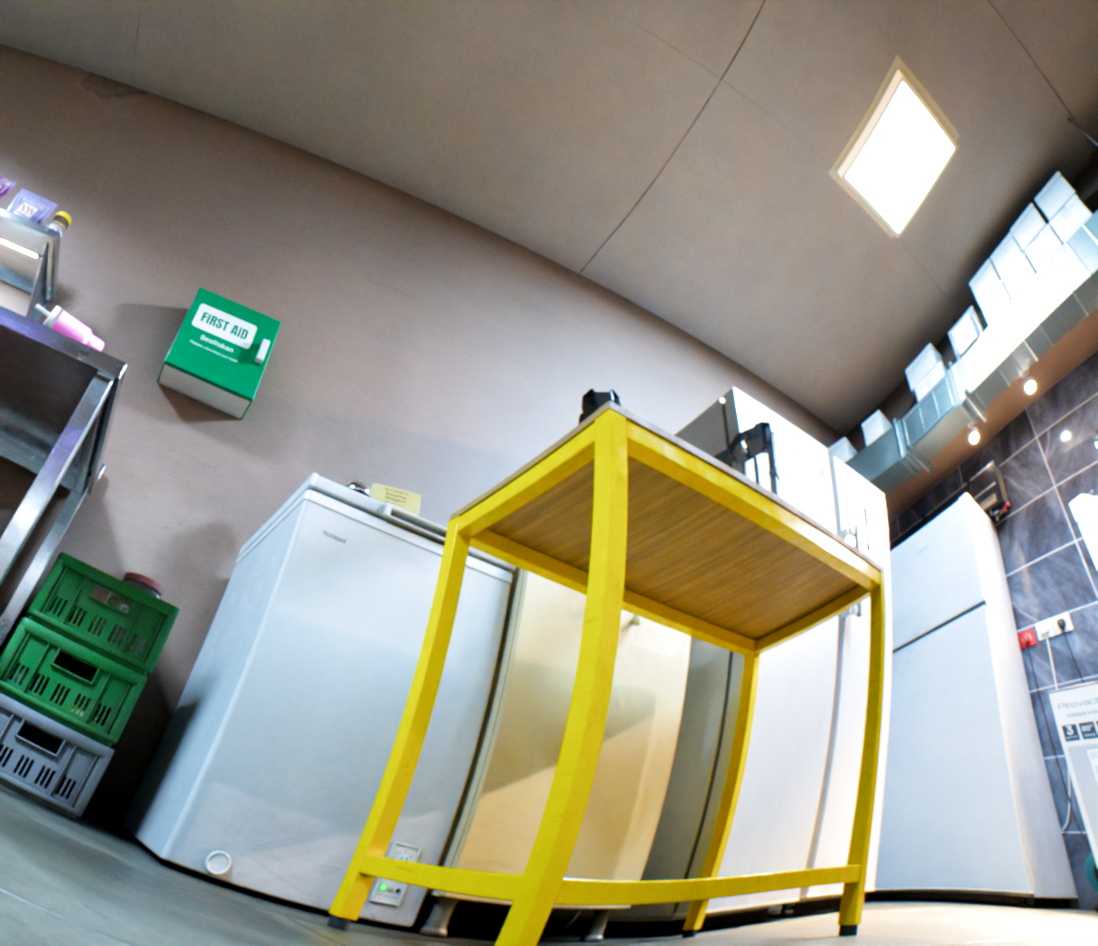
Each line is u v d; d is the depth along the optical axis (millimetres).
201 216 2732
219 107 3135
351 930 669
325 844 887
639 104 2032
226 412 2159
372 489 1467
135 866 745
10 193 2748
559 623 1106
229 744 1016
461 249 2728
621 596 598
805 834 485
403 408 2200
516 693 1019
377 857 710
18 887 364
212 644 1507
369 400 2216
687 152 2012
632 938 583
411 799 928
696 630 932
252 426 2135
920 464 1208
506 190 2642
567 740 516
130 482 1994
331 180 2944
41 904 341
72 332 1557
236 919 549
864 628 840
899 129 1130
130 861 781
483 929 954
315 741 1015
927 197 1133
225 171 2923
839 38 1227
